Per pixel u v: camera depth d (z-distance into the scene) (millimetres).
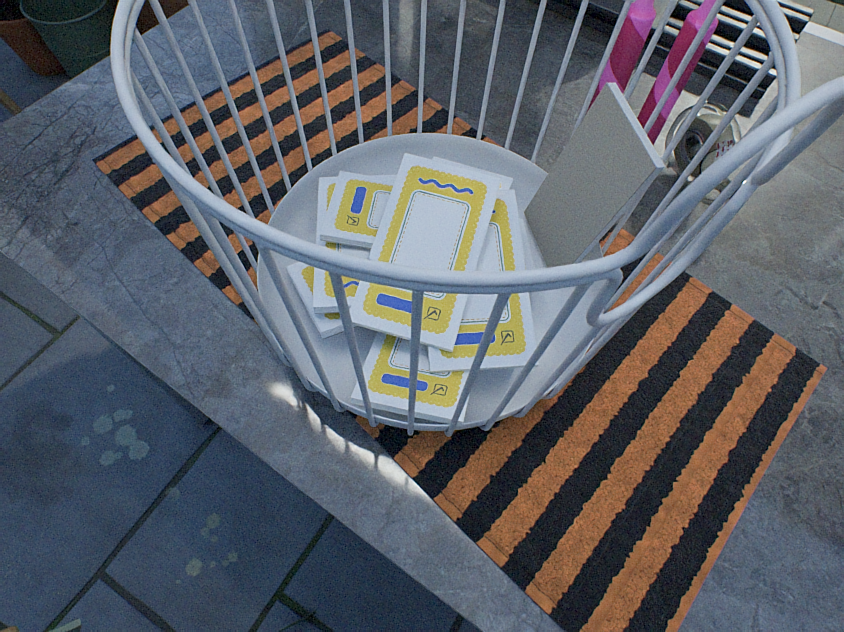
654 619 344
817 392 426
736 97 592
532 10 657
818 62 626
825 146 560
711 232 213
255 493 1072
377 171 494
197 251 469
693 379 424
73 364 1191
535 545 363
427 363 379
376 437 396
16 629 247
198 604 976
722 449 398
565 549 362
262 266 417
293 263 452
